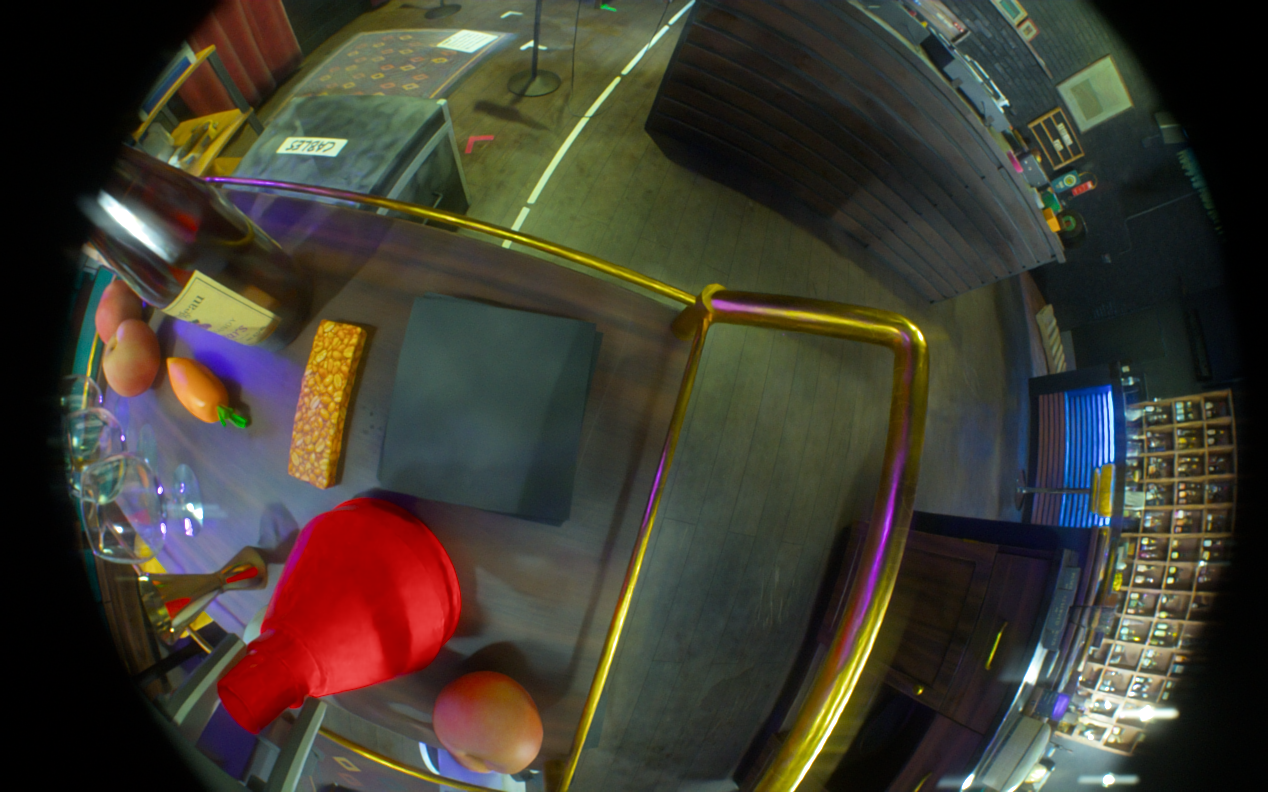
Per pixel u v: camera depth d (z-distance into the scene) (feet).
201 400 0.378
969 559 2.159
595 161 3.701
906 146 2.778
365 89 2.786
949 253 3.988
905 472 0.463
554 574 0.725
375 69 2.825
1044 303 9.630
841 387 4.319
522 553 0.712
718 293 0.683
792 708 3.272
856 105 2.595
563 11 3.929
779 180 4.218
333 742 1.794
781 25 1.987
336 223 0.633
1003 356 6.470
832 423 4.208
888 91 2.224
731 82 2.933
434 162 2.165
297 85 2.281
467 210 3.215
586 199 3.613
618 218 3.694
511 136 3.431
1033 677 1.197
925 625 2.291
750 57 2.496
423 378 0.610
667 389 0.847
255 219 0.526
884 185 3.509
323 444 0.558
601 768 2.856
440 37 3.186
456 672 0.617
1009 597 1.611
